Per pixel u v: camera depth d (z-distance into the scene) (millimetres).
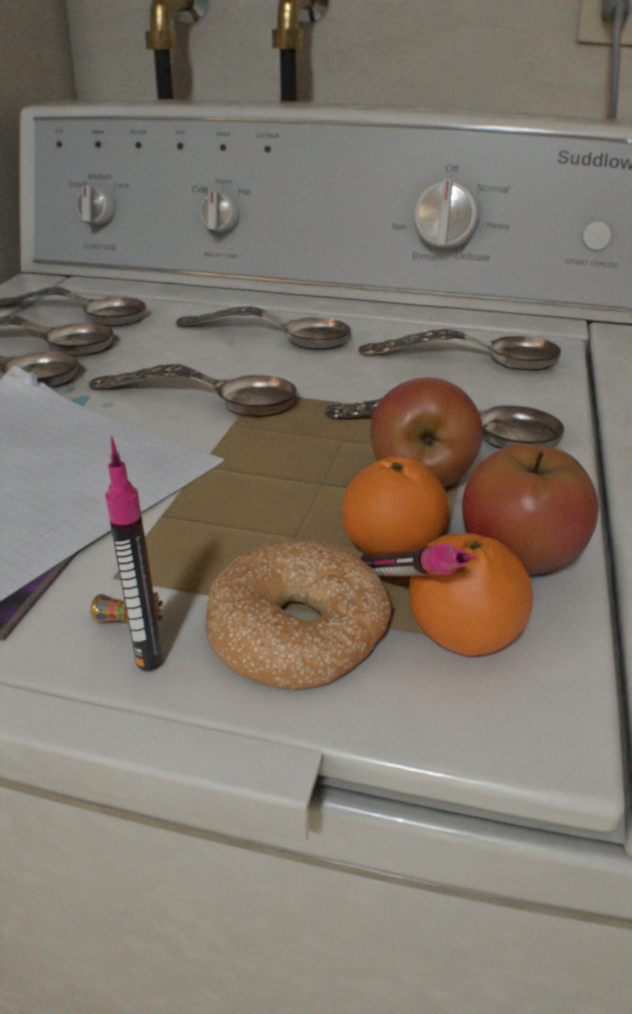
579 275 724
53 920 473
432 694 340
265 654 331
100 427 546
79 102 829
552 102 855
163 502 468
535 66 839
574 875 316
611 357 658
